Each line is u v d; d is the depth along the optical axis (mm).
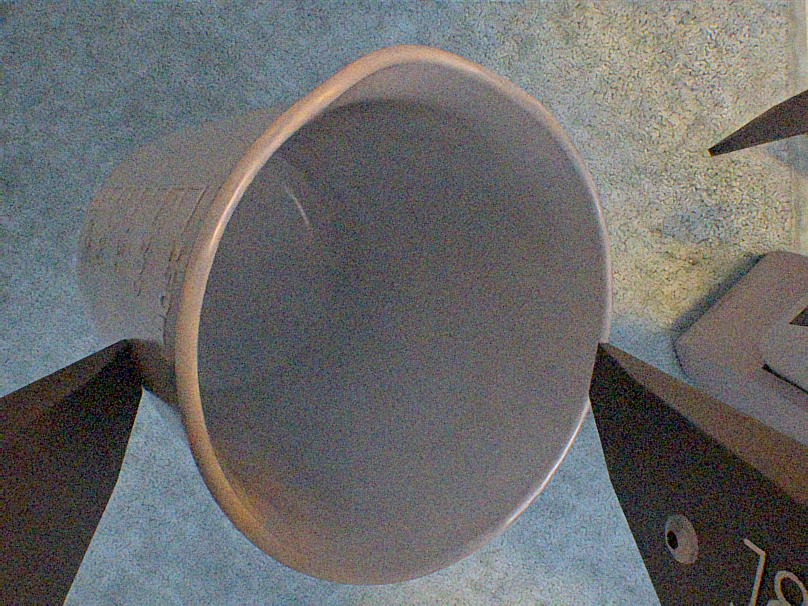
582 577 250
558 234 111
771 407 206
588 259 109
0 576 70
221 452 108
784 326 193
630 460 92
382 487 115
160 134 241
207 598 246
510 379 122
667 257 248
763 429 76
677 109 246
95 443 88
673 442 81
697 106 246
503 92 89
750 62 246
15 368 242
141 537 245
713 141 247
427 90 89
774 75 247
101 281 115
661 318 248
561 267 113
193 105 241
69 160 240
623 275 247
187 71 240
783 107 98
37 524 76
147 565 245
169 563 245
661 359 249
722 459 72
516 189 111
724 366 219
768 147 248
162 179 101
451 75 86
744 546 69
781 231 249
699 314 249
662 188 247
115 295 105
